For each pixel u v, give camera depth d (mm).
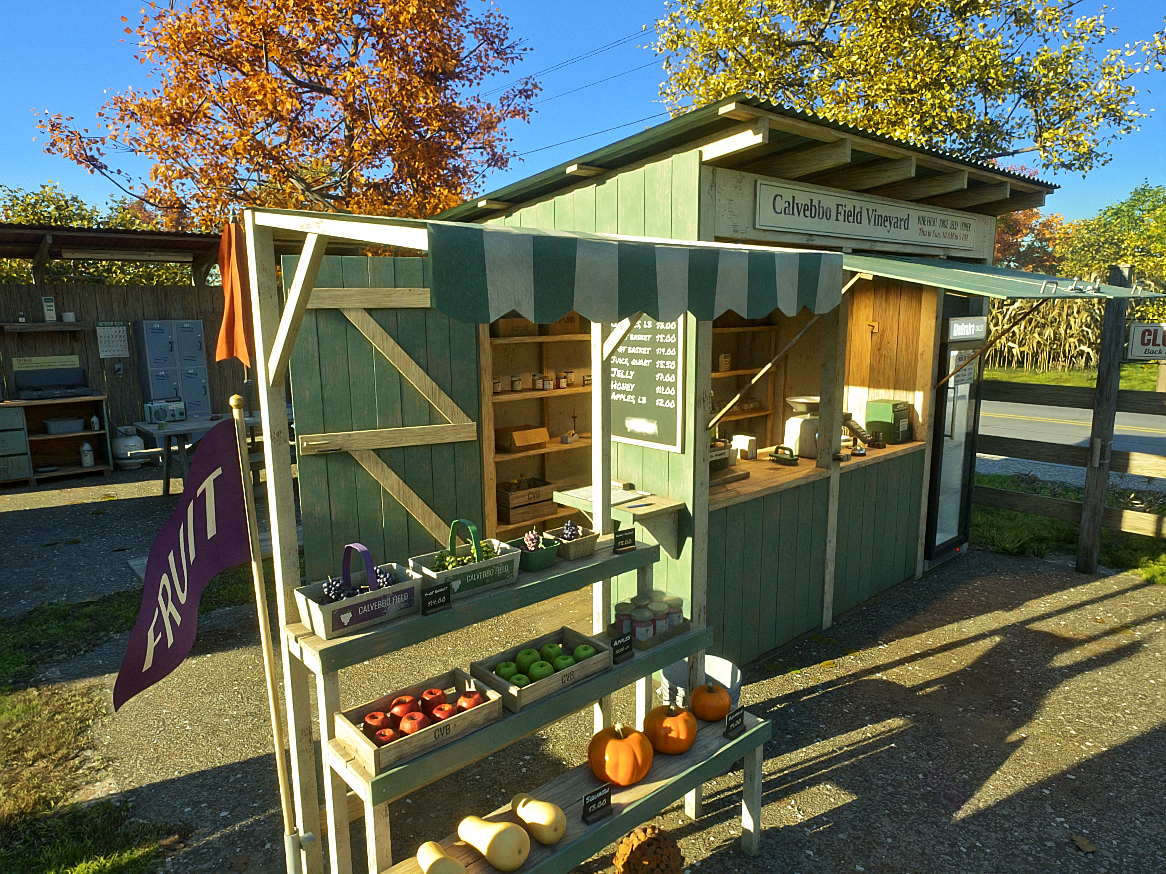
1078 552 4924
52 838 2536
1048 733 3099
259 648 3931
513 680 2046
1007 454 5274
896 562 4621
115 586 4823
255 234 1835
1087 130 18673
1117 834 2510
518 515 4678
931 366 4571
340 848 1961
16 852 2467
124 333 8417
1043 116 18378
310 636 1949
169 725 3214
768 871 2360
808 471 3879
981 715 3237
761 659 3761
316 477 3974
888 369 4811
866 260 3160
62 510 6648
